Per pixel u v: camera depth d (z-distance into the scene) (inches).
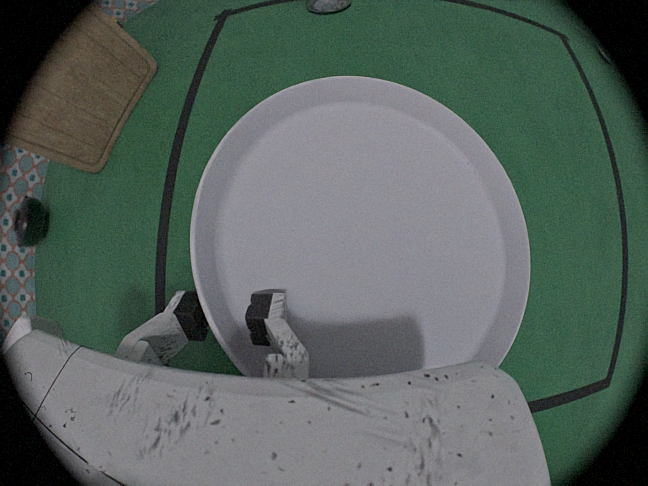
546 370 7.43
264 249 4.65
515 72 8.39
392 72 9.26
